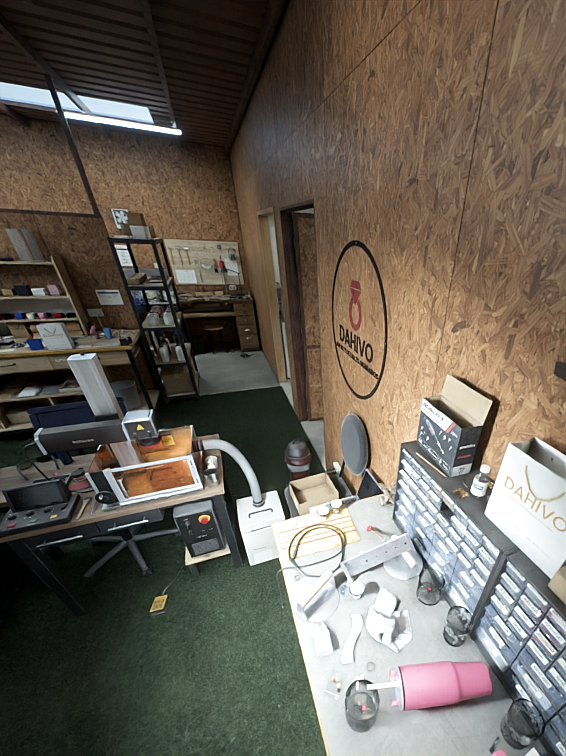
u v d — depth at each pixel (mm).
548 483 626
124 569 2094
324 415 2687
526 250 707
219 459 1969
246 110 3137
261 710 1508
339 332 1935
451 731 745
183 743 1400
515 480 702
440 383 1097
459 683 723
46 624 1778
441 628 943
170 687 1568
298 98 1792
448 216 905
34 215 2922
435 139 892
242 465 1988
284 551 1140
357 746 715
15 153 4117
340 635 913
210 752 1380
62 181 4396
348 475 2377
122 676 1597
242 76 2630
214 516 1875
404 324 1235
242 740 1412
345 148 1394
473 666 757
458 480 934
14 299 3147
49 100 3574
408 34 908
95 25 2059
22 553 1504
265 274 4016
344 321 1821
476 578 843
